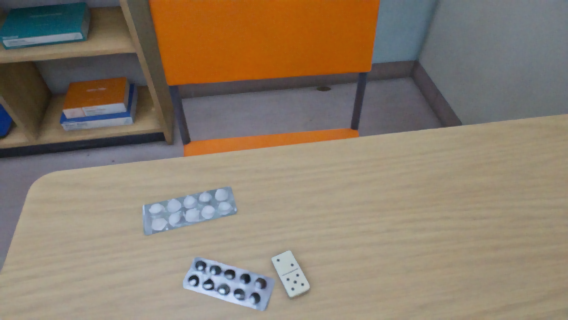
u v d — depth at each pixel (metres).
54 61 1.458
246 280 0.383
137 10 1.180
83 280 0.386
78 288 0.380
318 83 1.778
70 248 0.409
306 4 0.711
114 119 1.423
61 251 0.407
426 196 0.462
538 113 1.107
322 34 0.751
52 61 1.457
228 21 0.711
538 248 0.417
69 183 0.467
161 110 1.378
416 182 0.476
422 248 0.415
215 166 0.489
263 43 0.746
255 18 0.715
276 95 1.739
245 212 0.443
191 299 0.375
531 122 0.553
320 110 1.674
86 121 1.408
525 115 1.157
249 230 0.427
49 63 1.461
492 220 0.441
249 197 0.457
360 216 0.442
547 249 0.417
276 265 0.391
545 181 0.480
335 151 0.509
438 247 0.416
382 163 0.496
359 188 0.469
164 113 1.427
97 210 0.442
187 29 0.710
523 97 1.156
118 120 1.430
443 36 1.538
